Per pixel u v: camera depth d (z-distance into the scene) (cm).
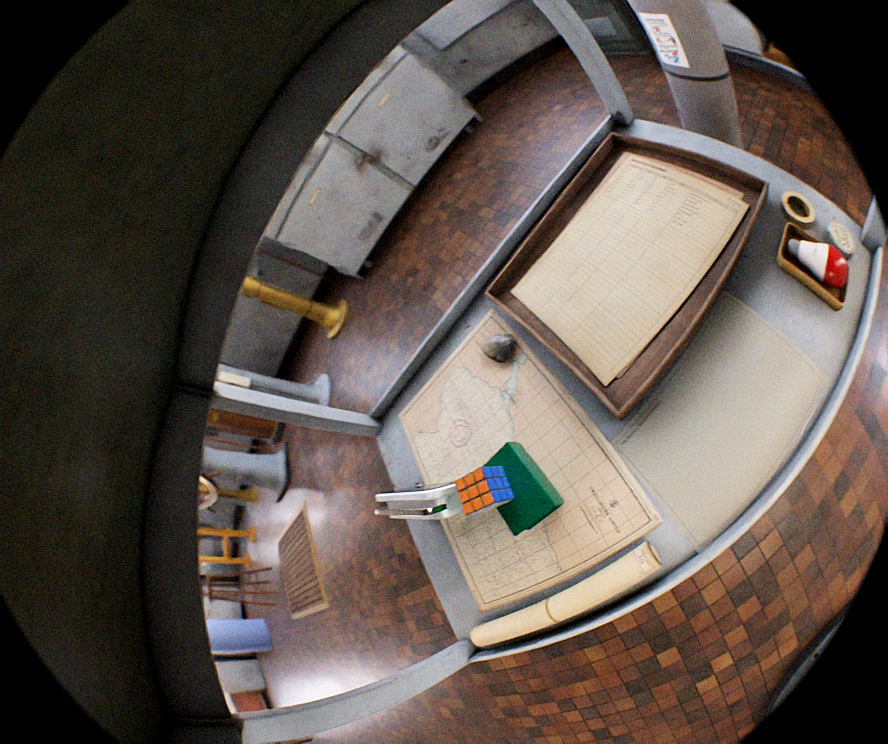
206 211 24.8
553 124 89.6
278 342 262.8
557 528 36.3
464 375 58.5
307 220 143.8
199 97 7.5
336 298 221.8
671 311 29.8
